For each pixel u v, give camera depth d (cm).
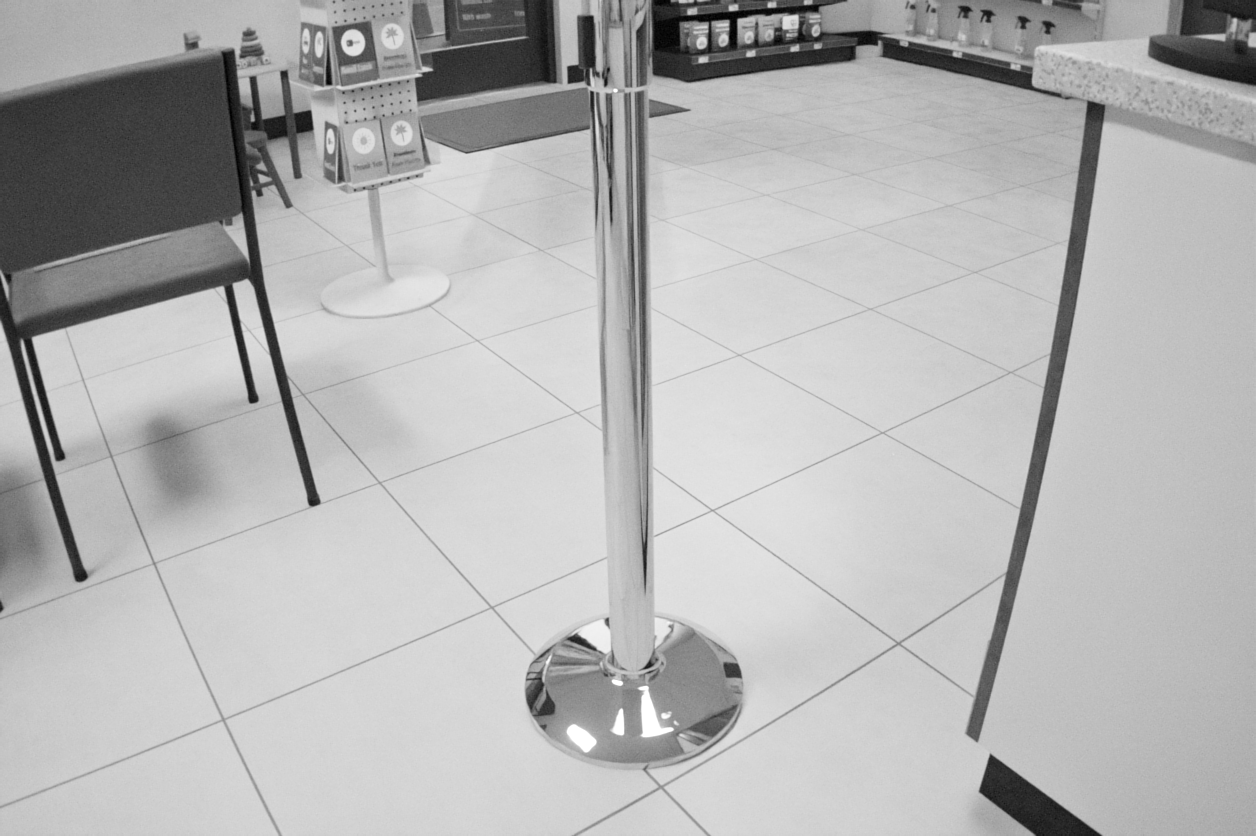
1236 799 88.3
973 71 557.5
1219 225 76.2
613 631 137.8
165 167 149.9
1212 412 81.8
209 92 147.6
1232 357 78.6
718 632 155.2
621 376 117.5
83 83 135.7
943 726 135.8
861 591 162.7
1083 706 103.6
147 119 144.2
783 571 168.1
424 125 455.8
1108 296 87.8
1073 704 104.8
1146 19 485.8
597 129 104.5
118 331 262.8
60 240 145.7
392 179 250.5
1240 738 86.6
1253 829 87.0
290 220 341.3
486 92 520.2
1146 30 488.2
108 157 143.6
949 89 524.0
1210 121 72.1
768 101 489.0
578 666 144.1
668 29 549.8
